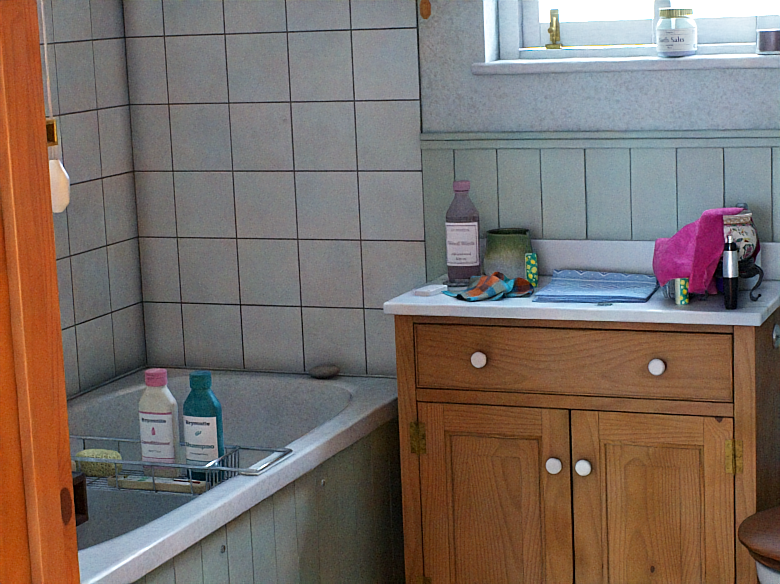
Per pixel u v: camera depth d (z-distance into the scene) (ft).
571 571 11.388
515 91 12.254
